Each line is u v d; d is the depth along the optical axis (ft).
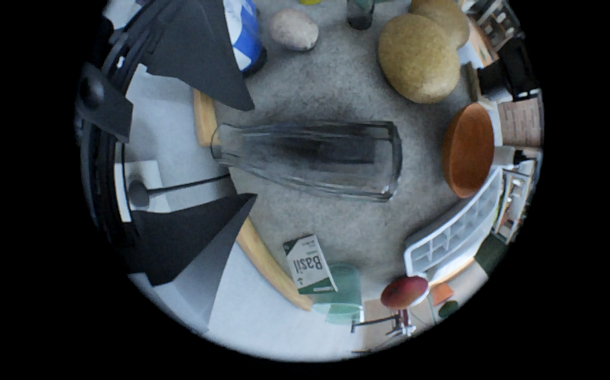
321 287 0.329
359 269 0.470
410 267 0.298
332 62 0.572
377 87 0.519
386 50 0.382
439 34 0.241
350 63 0.551
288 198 0.598
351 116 0.544
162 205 0.256
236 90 0.221
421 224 0.413
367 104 0.528
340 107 0.557
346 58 0.556
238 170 0.680
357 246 0.495
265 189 0.632
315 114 0.582
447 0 0.197
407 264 0.309
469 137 0.333
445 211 0.373
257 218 0.643
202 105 0.667
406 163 0.472
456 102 0.398
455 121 0.287
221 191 0.694
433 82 0.304
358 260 0.481
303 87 0.601
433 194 0.415
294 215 0.587
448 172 0.283
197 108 0.652
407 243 0.381
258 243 0.606
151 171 0.269
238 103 0.261
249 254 0.531
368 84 0.529
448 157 0.289
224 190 0.721
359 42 0.542
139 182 0.178
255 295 0.351
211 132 0.684
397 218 0.458
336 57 0.568
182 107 0.613
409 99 0.447
